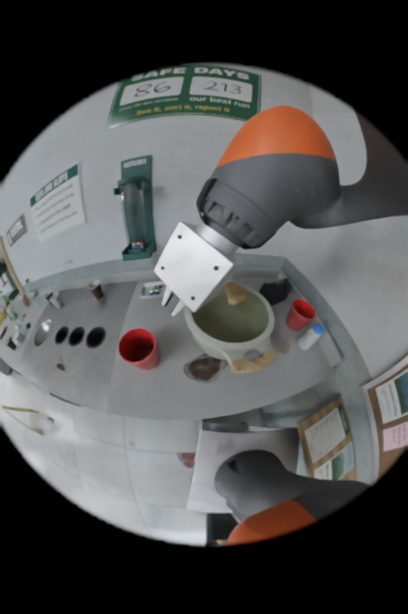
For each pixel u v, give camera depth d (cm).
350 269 31.7
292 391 32.8
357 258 27.8
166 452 66.3
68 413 60.6
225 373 37.5
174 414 27.9
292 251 62.9
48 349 30.1
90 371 31.1
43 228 27.8
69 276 53.7
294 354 42.2
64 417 54.5
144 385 32.3
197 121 19.1
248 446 29.6
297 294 58.9
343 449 13.8
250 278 73.1
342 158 14.3
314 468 12.9
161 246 57.1
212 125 21.1
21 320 31.8
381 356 18.3
